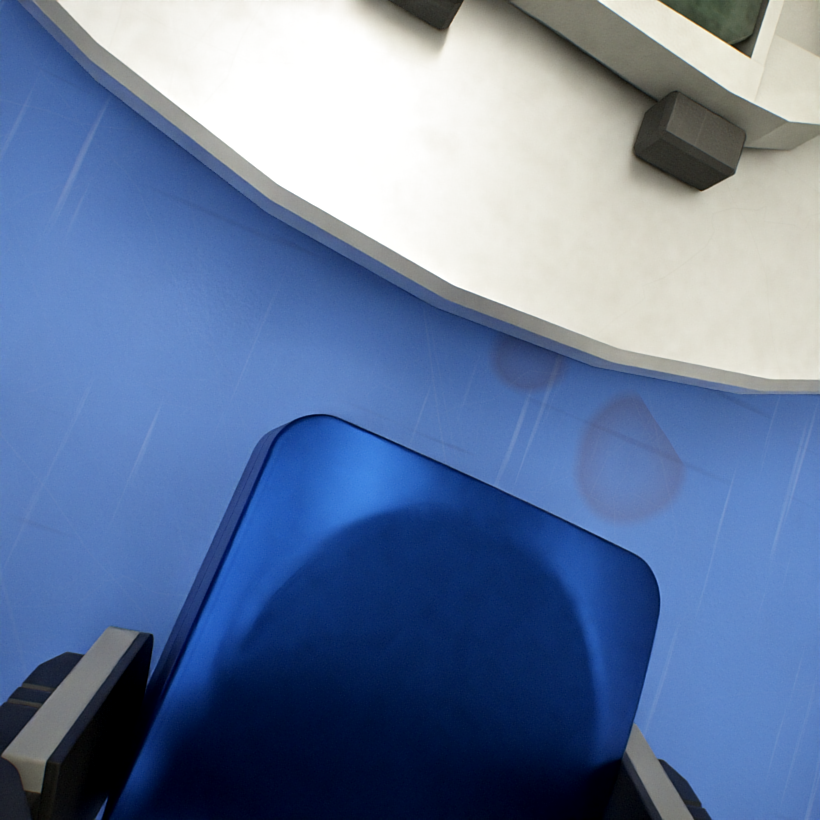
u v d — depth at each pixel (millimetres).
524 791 106
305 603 99
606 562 115
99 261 133
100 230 134
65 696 98
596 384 160
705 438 167
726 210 133
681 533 163
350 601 101
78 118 134
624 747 113
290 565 99
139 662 115
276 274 142
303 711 99
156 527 133
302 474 103
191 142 111
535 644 108
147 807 94
